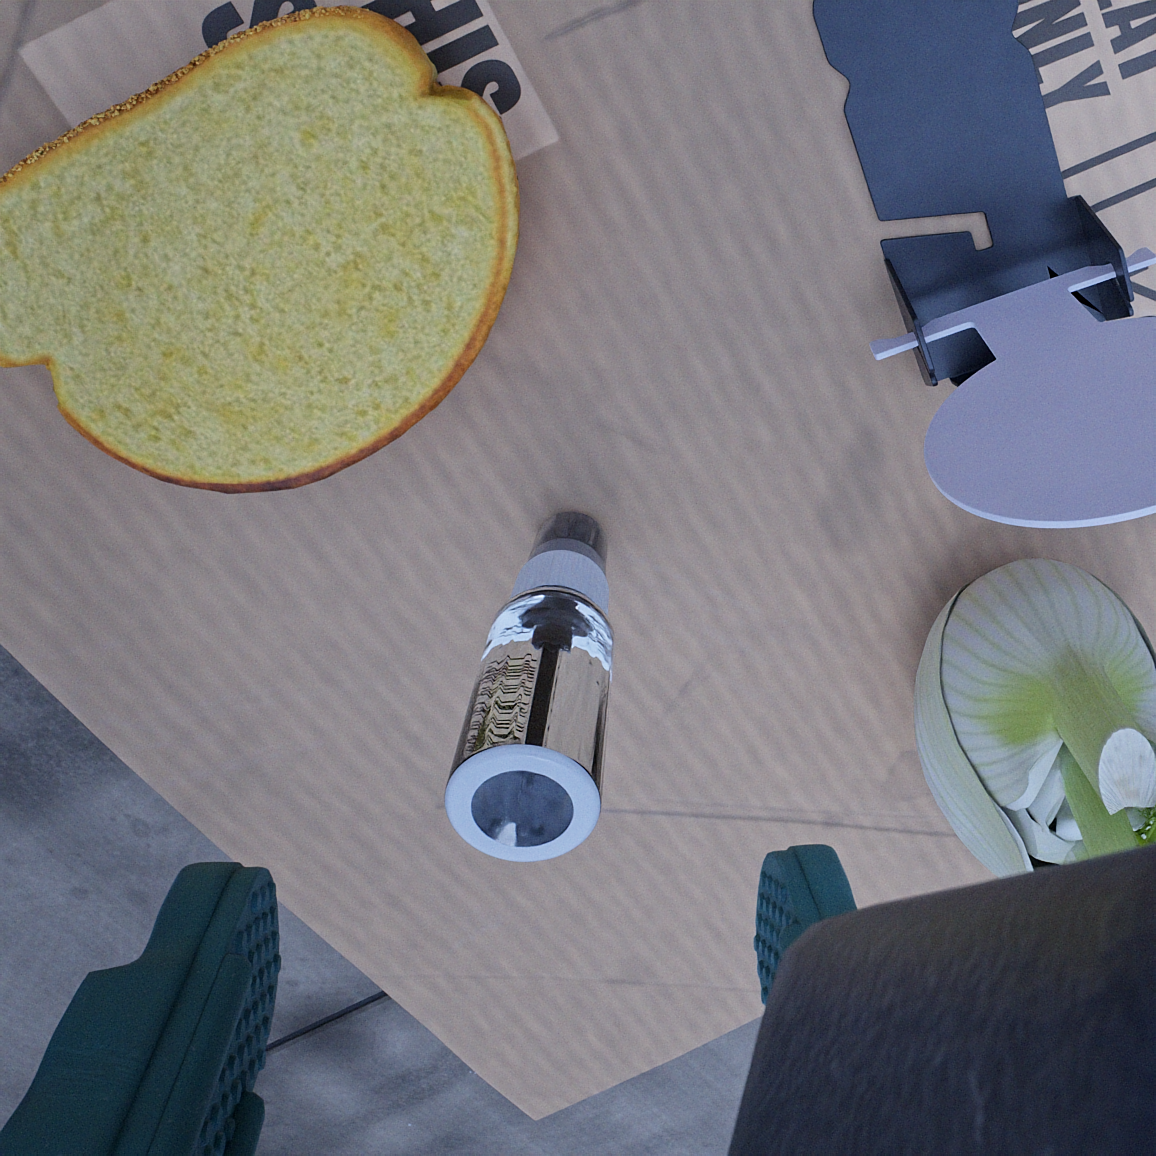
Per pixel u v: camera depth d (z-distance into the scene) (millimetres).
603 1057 379
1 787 1120
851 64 263
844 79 266
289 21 201
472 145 223
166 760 281
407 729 304
